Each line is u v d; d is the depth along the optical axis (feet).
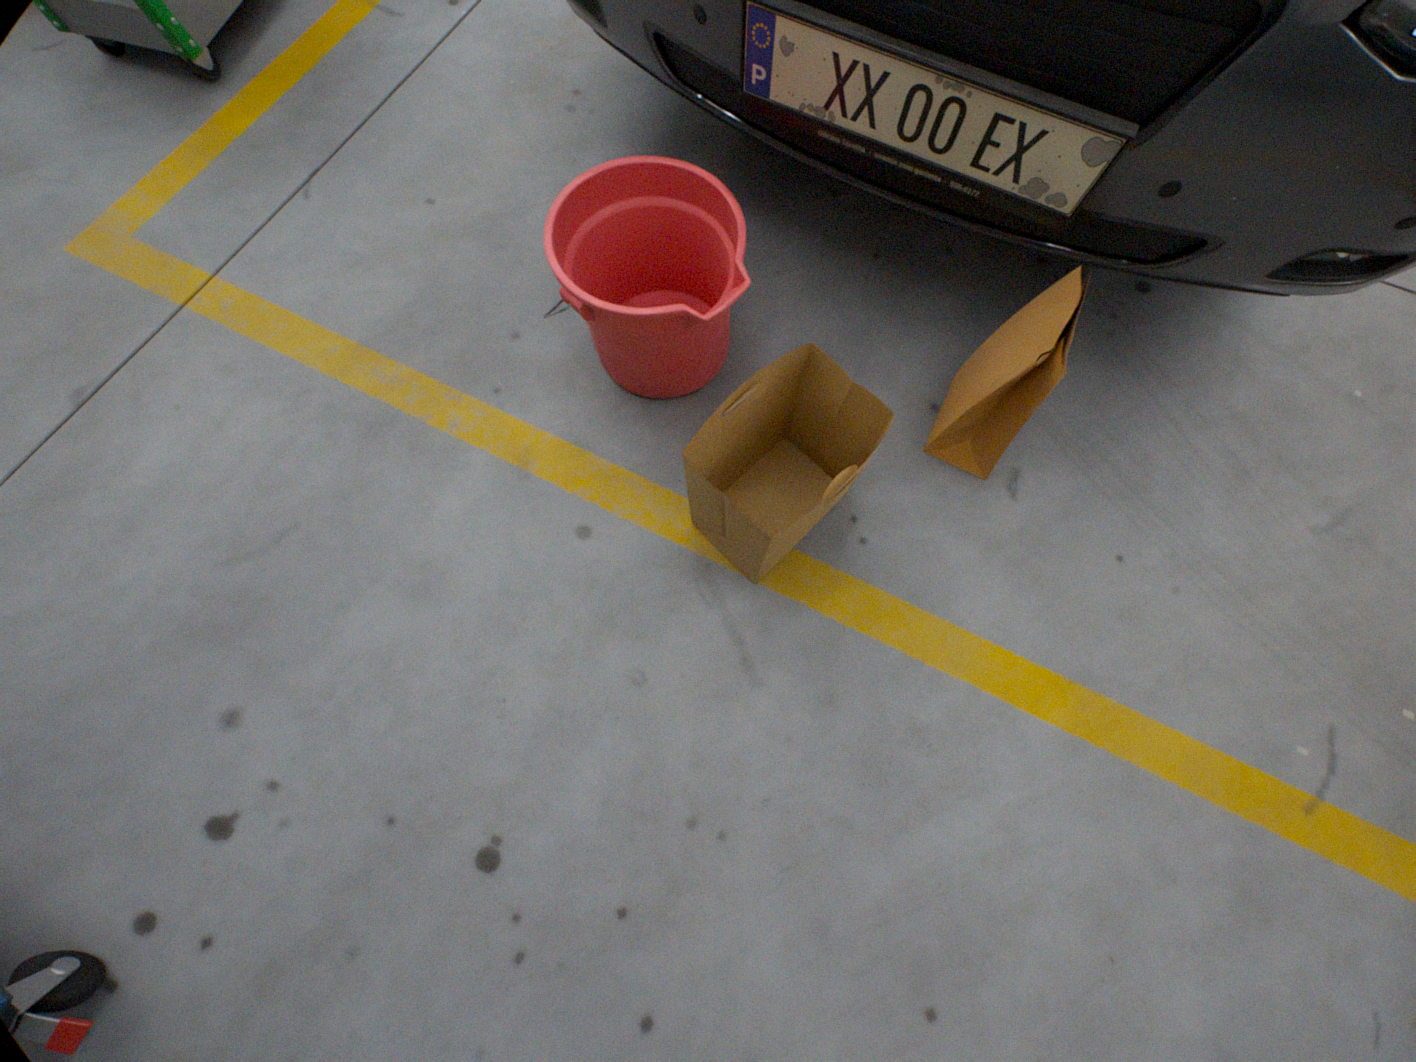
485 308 3.765
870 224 4.108
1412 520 3.549
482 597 3.184
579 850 2.822
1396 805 3.038
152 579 3.148
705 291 3.690
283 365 3.580
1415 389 3.845
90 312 3.639
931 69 2.203
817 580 3.287
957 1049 2.636
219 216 3.906
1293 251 2.568
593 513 3.358
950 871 2.855
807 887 2.810
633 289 3.734
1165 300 4.003
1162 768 3.044
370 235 3.911
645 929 2.730
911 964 2.728
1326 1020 2.734
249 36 4.426
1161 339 3.899
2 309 3.622
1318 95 1.971
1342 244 2.496
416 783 2.885
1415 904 2.899
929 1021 2.663
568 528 3.325
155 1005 2.585
